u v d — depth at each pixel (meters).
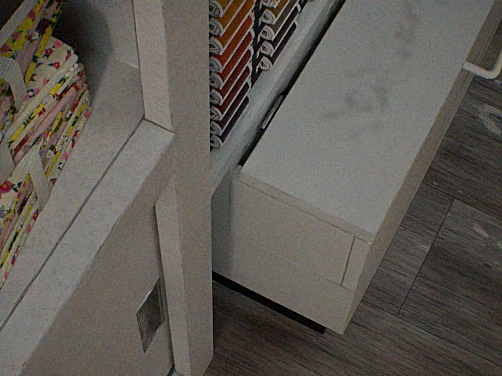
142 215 0.632
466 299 1.224
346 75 0.953
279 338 1.197
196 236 0.781
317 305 1.061
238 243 1.031
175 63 0.559
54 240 0.574
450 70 0.959
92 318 0.708
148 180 0.598
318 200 0.891
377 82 0.950
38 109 0.526
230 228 1.011
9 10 0.330
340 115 0.932
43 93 0.522
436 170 1.307
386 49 0.968
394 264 1.244
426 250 1.254
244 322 1.206
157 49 0.541
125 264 0.725
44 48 0.527
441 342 1.198
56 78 0.526
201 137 0.672
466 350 1.194
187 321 0.889
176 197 0.685
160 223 0.735
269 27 0.868
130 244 0.715
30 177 0.550
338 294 1.012
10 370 0.537
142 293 0.802
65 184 0.590
